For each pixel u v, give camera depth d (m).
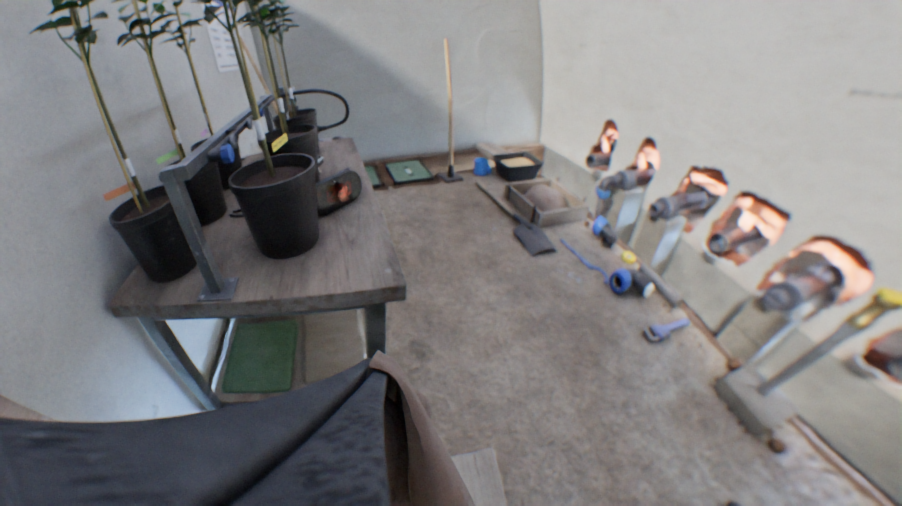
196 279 0.598
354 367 0.083
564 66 1.791
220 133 0.575
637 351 0.640
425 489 0.061
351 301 0.484
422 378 0.971
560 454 0.541
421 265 1.494
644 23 0.815
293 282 0.526
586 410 0.603
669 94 0.813
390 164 2.728
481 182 2.081
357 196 0.730
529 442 0.626
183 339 0.889
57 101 0.502
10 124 0.392
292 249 0.577
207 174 0.749
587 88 1.588
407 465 0.085
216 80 1.451
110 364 0.574
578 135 1.860
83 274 0.550
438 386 0.923
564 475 0.482
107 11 0.640
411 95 2.525
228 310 0.528
